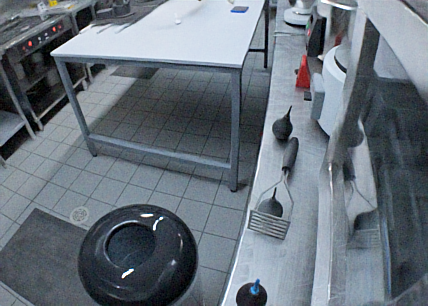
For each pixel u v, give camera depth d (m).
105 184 1.861
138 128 2.341
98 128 2.424
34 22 2.502
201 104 2.491
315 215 0.520
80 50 1.584
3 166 2.093
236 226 1.435
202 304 0.923
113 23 1.865
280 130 0.708
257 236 0.513
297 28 1.389
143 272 0.620
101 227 0.757
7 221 1.654
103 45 1.587
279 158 0.681
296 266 0.438
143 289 0.591
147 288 0.592
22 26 2.470
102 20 1.964
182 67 1.299
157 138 2.196
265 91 2.498
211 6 1.942
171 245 0.680
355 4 0.836
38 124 2.450
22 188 1.911
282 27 1.426
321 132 0.727
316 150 0.675
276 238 0.499
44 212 1.697
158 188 1.768
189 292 0.655
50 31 2.419
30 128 2.340
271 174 0.643
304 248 0.465
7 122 2.271
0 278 1.284
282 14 1.607
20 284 1.246
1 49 1.955
